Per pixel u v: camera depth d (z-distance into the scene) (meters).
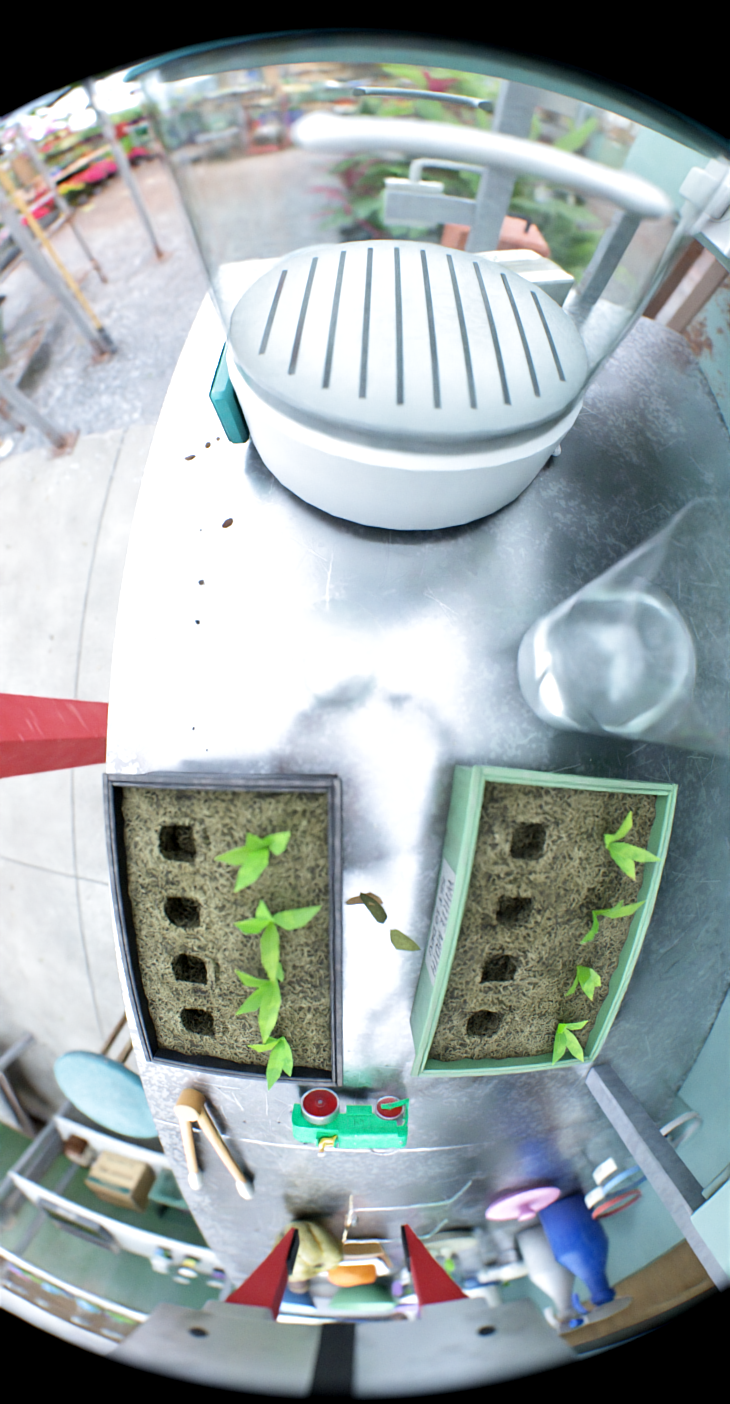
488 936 0.204
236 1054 0.205
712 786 0.247
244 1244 0.239
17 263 0.621
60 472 1.177
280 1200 0.243
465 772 0.225
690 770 0.248
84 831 1.142
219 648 0.257
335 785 0.198
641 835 0.203
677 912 0.245
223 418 0.212
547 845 0.206
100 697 1.151
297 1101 0.247
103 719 0.672
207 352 0.264
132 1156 0.908
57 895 1.139
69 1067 0.528
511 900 0.224
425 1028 0.194
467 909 0.206
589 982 0.191
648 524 0.253
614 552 0.253
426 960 0.237
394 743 0.253
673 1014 0.242
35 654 1.160
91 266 1.034
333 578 0.256
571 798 0.207
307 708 0.255
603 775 0.250
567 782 0.197
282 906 0.207
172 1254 0.480
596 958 0.203
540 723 0.252
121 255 1.234
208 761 0.255
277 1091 0.248
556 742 0.251
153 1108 0.249
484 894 0.204
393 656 0.254
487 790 0.205
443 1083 0.246
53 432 1.082
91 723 0.626
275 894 0.208
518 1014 0.202
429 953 0.234
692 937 0.244
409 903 0.250
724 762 0.247
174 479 0.261
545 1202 0.224
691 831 0.247
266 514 0.258
